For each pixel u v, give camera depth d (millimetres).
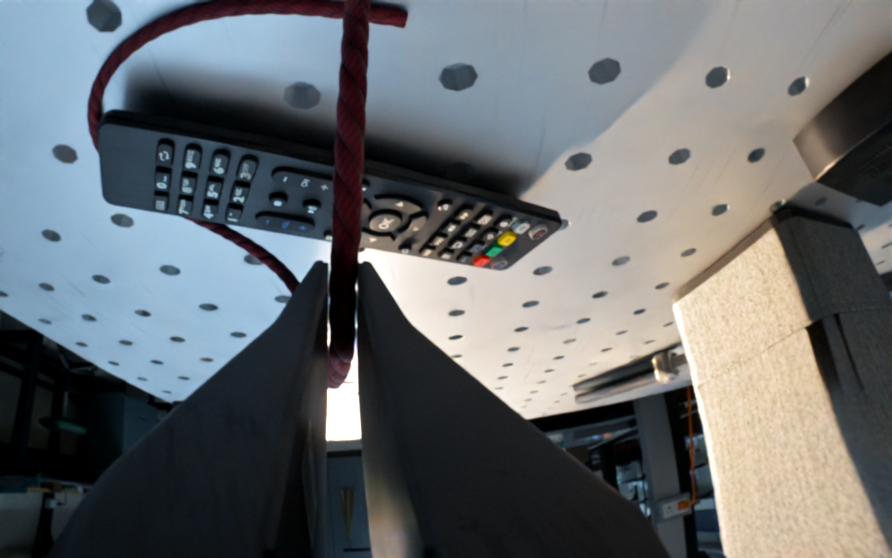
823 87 152
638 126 177
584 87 158
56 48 109
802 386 212
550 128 176
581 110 168
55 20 101
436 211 187
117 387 3375
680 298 335
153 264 231
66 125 137
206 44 125
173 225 204
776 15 122
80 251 210
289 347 64
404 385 58
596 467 2211
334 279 89
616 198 223
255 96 147
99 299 260
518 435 51
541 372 508
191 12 109
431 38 136
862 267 241
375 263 256
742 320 269
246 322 309
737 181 216
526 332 382
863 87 143
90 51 114
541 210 199
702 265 307
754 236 262
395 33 133
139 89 133
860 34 127
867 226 286
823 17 121
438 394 57
